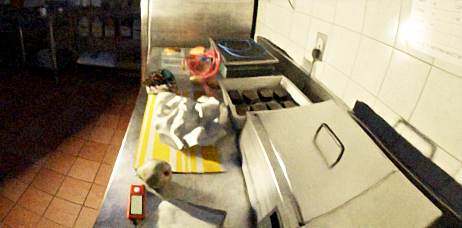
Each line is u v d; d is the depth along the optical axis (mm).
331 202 84
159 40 1369
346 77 406
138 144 477
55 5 2767
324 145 224
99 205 769
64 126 1508
